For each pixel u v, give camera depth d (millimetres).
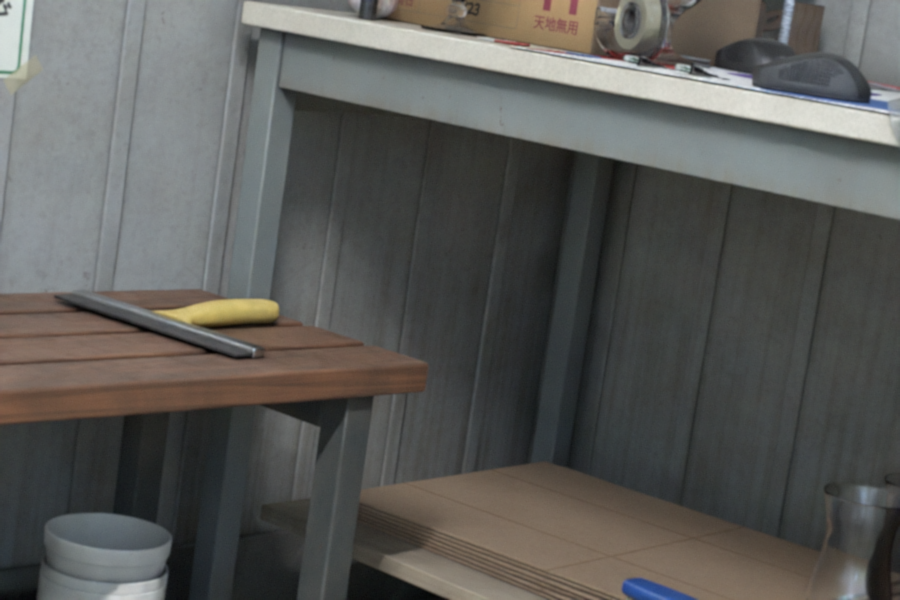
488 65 1978
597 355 2702
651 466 2651
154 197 2228
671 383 2627
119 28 2147
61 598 1927
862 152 1725
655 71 1846
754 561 2277
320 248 2425
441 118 2048
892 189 1707
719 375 2577
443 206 2564
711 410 2586
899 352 2404
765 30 2399
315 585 1982
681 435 2613
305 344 2006
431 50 2028
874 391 2427
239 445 2279
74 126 2131
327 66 2156
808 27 2397
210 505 2290
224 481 2275
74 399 1695
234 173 2304
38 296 2054
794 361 2497
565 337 2672
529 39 2133
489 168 2612
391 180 2488
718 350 2577
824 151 1750
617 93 1874
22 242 2115
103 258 2190
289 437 2454
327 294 2444
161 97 2206
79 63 2119
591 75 1893
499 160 2622
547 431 2696
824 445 2475
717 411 2580
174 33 2200
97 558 1913
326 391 1907
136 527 2024
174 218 2254
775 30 2510
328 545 1969
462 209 2591
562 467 2587
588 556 2202
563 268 2672
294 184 2373
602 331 2696
